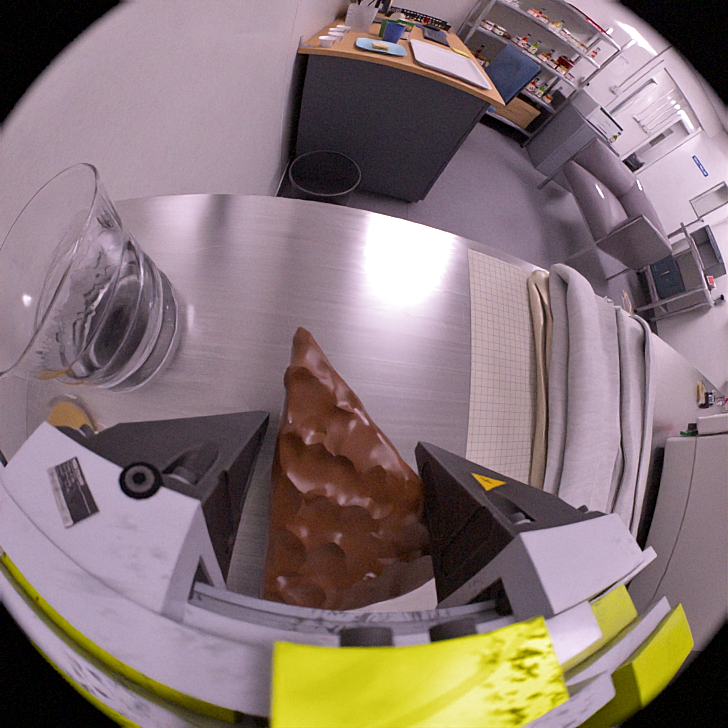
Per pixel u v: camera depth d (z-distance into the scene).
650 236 0.960
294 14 0.255
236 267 0.148
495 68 0.877
